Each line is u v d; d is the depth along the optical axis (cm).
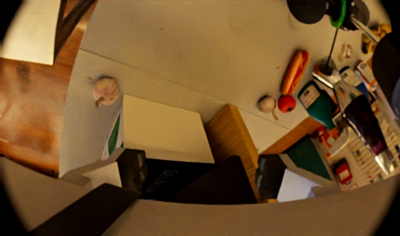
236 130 45.5
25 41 25.1
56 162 198.5
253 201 35.4
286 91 47.5
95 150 51.0
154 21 28.0
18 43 24.3
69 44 99.7
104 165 7.1
